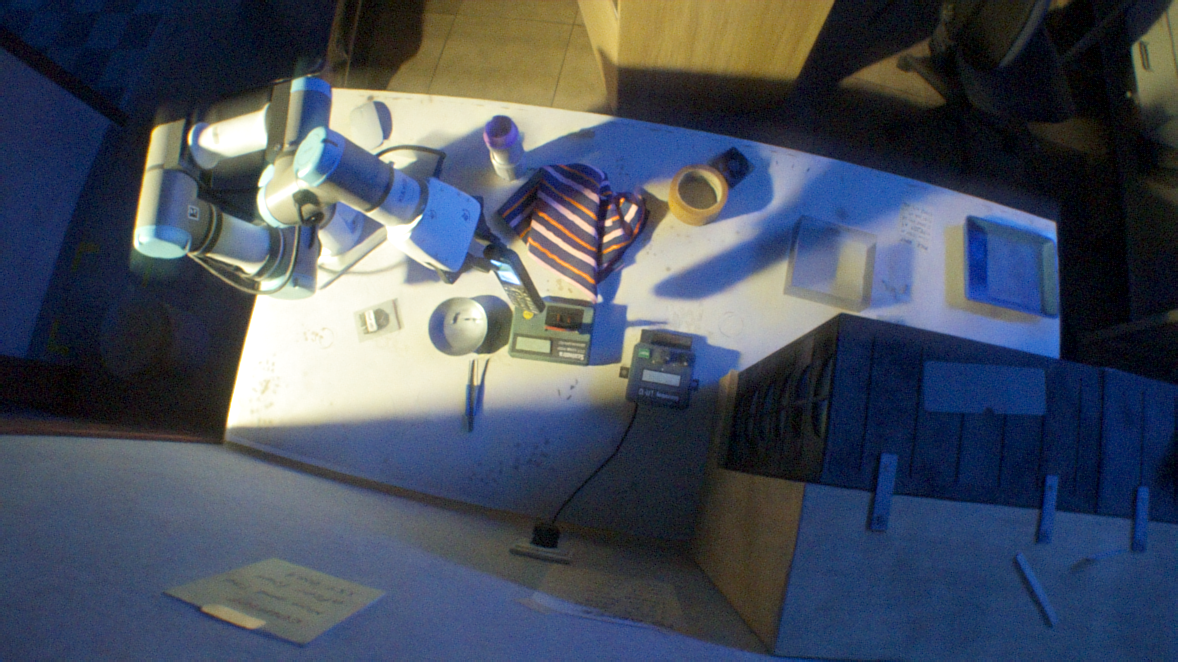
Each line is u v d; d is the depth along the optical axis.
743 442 0.791
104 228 1.855
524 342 0.974
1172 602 0.444
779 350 0.684
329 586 0.413
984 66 1.310
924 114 1.814
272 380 0.997
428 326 0.988
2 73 1.440
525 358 0.987
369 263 1.038
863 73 1.966
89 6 2.075
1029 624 0.443
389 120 1.094
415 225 0.657
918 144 1.912
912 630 0.446
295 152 0.606
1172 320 1.269
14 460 0.470
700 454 0.976
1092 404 0.483
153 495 0.514
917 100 1.950
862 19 2.019
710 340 1.012
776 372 0.680
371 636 0.344
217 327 1.780
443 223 0.698
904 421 0.481
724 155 1.063
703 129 1.910
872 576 0.456
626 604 0.561
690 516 0.957
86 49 2.027
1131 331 1.416
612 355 1.007
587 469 0.971
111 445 0.686
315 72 1.569
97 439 0.694
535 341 0.974
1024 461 0.473
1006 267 1.039
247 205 1.863
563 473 0.970
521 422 0.986
